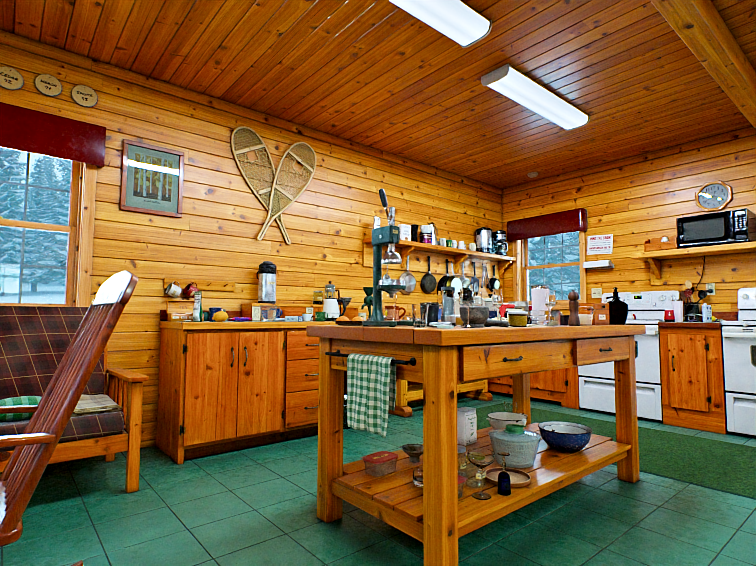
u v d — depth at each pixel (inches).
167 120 134.68
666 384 156.36
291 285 158.97
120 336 123.78
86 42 114.94
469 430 100.37
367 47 116.52
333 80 132.89
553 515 83.96
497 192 241.86
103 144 120.53
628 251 194.22
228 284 143.45
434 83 134.38
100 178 122.61
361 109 151.44
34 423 57.70
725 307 167.18
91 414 91.81
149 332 128.60
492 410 176.92
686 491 95.85
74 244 121.28
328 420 81.49
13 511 42.90
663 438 137.02
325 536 75.54
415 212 201.35
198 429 114.57
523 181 231.02
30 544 72.48
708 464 112.89
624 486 98.52
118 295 50.39
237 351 122.23
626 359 102.18
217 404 118.01
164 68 126.86
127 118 127.68
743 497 92.79
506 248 229.16
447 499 60.77
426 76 130.51
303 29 109.32
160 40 113.96
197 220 138.91
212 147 143.12
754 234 157.82
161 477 102.72
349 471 82.80
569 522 81.12
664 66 124.70
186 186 137.30
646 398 161.28
